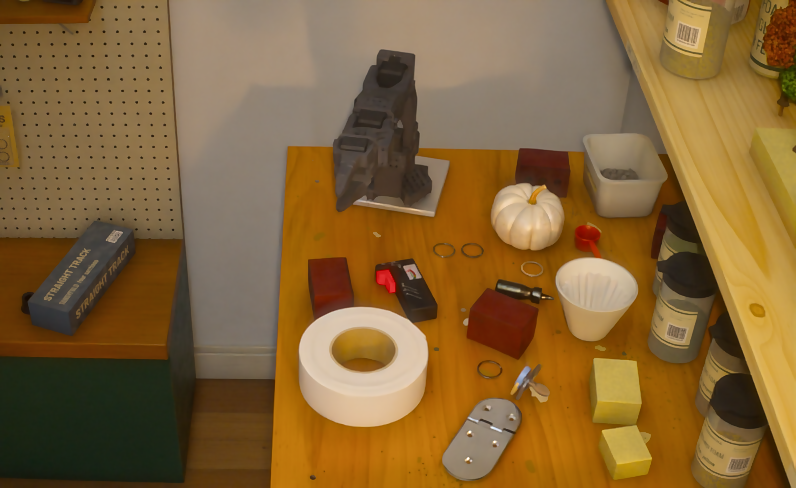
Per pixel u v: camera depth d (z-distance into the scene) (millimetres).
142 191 2356
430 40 2211
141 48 2153
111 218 2394
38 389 2277
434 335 1538
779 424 887
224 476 2491
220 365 2690
